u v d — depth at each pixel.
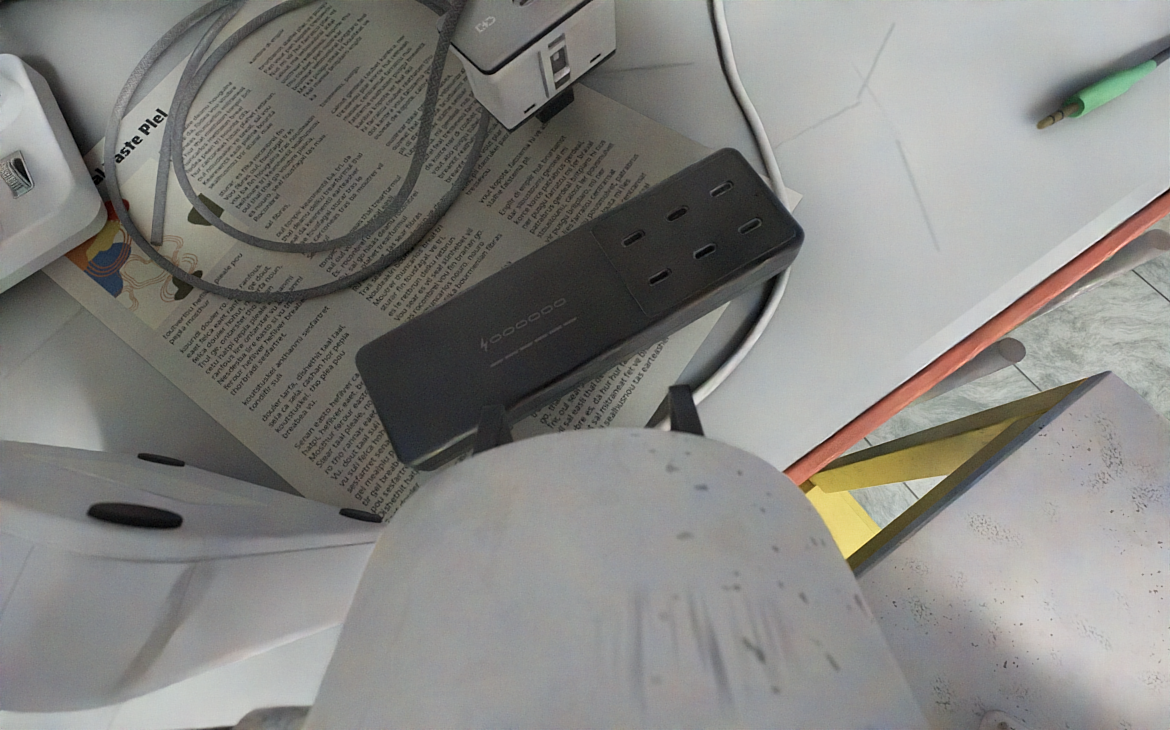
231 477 0.169
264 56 0.218
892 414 0.156
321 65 0.214
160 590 0.077
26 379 0.186
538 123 0.196
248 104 0.212
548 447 0.073
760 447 0.156
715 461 0.071
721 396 0.161
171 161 0.207
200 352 0.182
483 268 0.181
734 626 0.051
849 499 0.798
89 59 0.228
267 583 0.099
